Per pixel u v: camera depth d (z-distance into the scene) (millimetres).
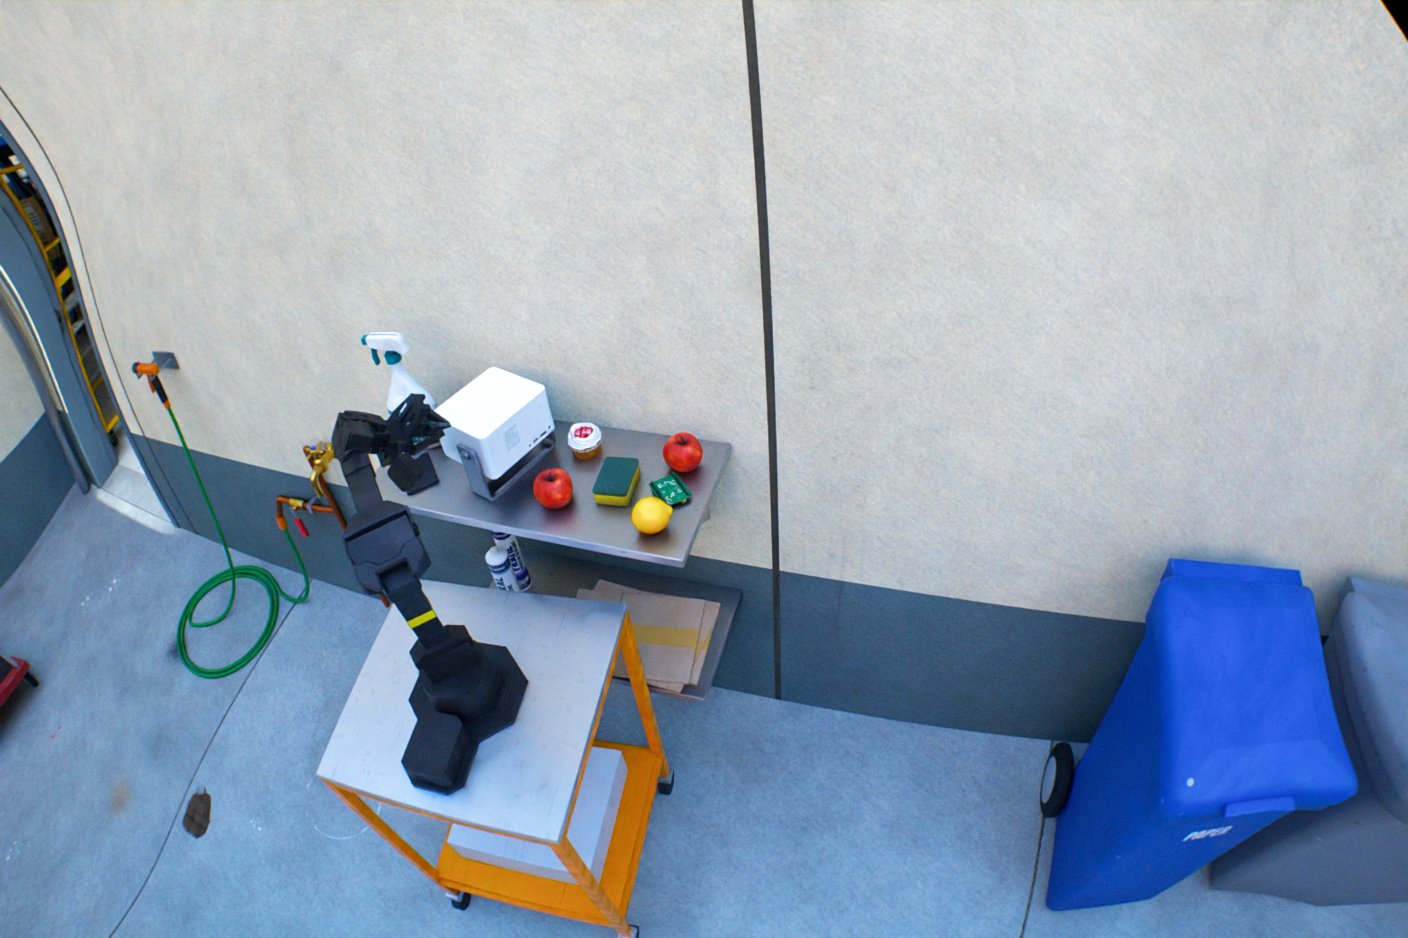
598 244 1281
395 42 1100
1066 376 1162
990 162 980
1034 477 1315
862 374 1294
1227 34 638
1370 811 812
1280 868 1071
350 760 1163
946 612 1622
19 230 2160
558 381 1521
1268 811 769
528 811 1092
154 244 1637
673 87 1054
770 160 1091
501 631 1362
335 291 1544
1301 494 1086
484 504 1419
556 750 1173
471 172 1252
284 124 1272
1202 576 1156
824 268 1185
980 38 858
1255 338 960
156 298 1790
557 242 1302
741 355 1347
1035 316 1114
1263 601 1051
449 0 1026
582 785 1577
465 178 1263
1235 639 1010
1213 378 1048
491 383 1429
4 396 2500
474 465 1356
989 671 1714
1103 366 1124
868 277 1171
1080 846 1320
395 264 1443
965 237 1072
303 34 1109
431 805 1101
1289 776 776
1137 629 1475
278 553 2509
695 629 1671
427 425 1251
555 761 1158
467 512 1407
